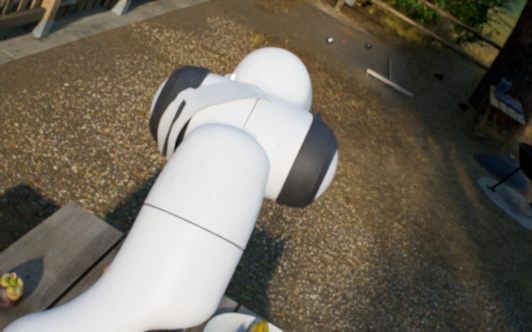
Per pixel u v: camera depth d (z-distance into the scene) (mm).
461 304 4041
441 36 13585
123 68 4612
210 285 715
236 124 804
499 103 7707
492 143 8004
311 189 819
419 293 3893
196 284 705
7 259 1363
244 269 3271
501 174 6852
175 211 711
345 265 3763
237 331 1518
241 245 740
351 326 3279
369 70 7721
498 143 8157
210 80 835
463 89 10028
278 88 888
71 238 1525
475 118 8636
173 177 728
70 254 1476
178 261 700
